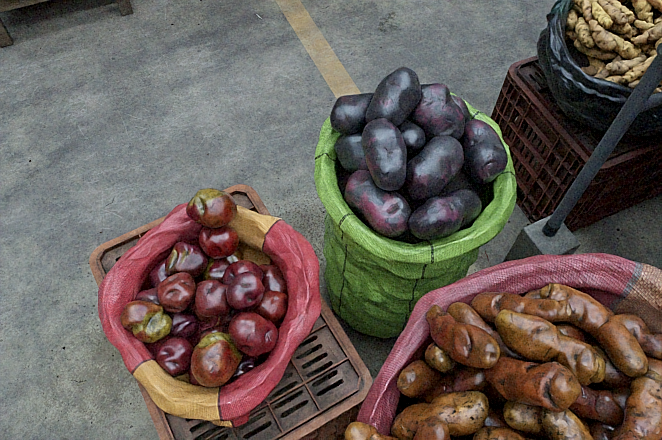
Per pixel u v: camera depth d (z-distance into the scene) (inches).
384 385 28.02
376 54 74.14
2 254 57.81
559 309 26.18
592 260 28.56
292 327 35.41
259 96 69.91
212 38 75.39
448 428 25.36
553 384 22.94
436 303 29.47
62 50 73.82
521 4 79.91
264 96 69.92
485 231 36.36
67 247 58.33
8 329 53.58
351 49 74.59
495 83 71.59
